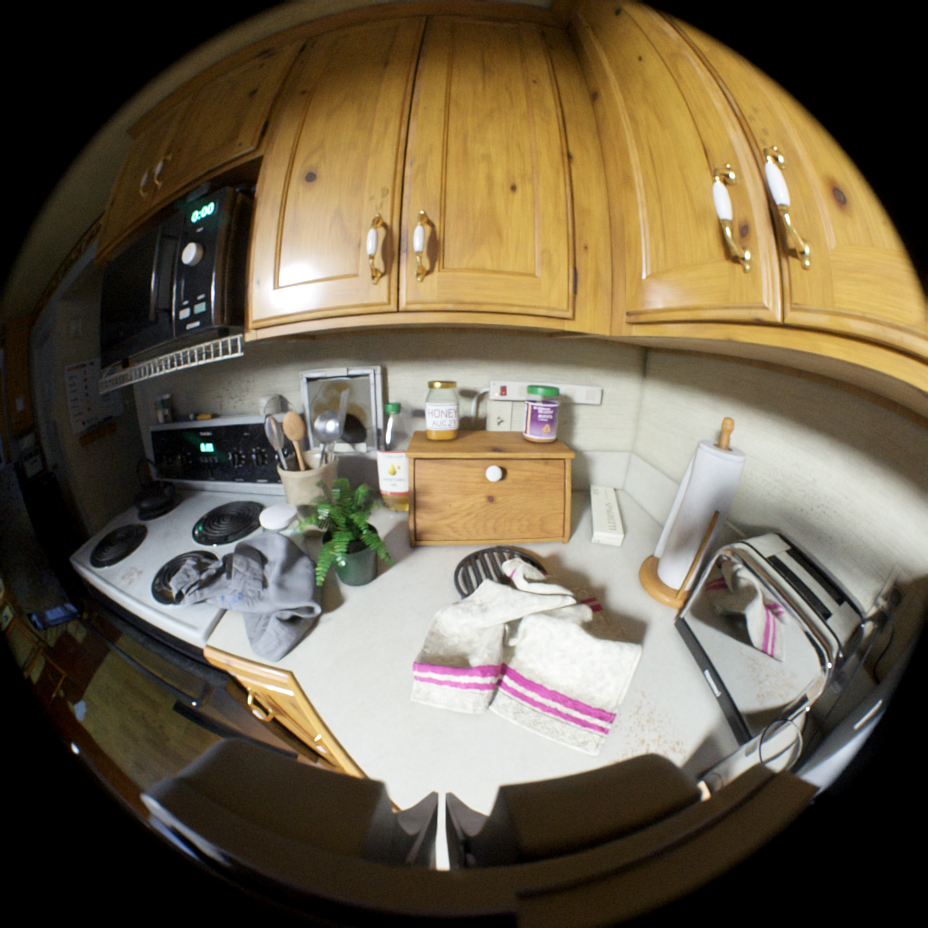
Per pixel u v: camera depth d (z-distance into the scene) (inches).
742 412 16.96
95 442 40.81
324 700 11.39
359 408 30.30
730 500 14.60
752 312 6.35
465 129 12.08
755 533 15.21
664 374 27.38
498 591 17.65
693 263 8.67
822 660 3.43
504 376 31.22
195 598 14.52
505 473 25.39
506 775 8.20
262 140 10.62
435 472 25.16
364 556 19.01
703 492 15.48
